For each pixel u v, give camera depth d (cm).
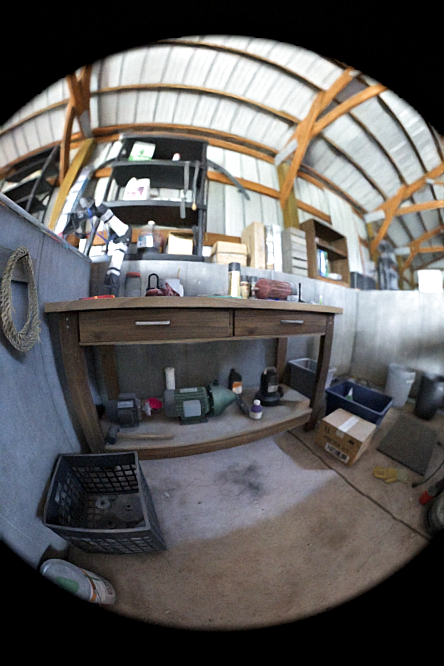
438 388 55.3
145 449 64.6
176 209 106.4
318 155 131.6
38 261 37.9
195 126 103.8
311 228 145.4
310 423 96.9
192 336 63.5
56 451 38.4
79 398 53.2
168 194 130.1
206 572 18.3
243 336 71.7
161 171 99.6
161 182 115.0
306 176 170.4
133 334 56.8
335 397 98.3
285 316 75.3
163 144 92.9
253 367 136.6
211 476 68.1
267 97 59.2
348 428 68.9
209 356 123.8
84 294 84.1
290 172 129.5
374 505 28.7
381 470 45.1
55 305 43.4
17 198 58.3
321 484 53.8
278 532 34.0
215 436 76.1
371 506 29.2
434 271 67.9
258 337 73.5
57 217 86.2
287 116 79.0
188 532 36.2
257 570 18.1
